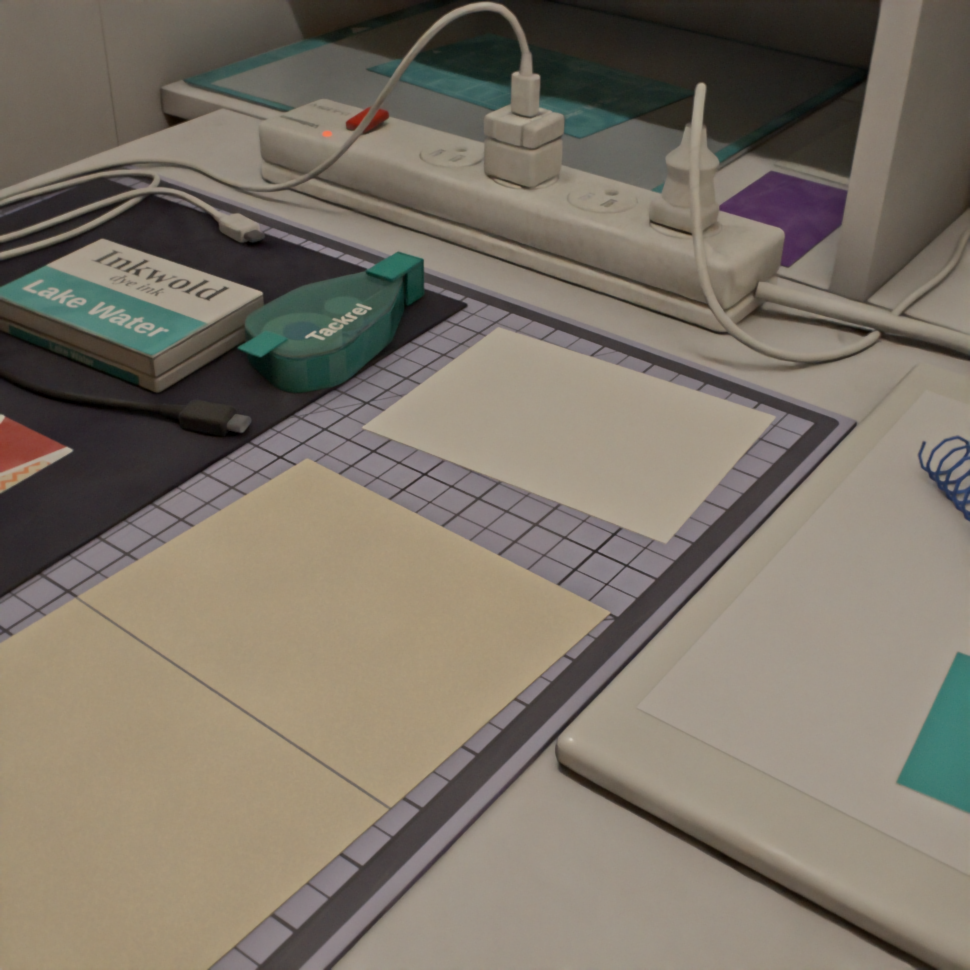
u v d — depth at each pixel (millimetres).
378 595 431
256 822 352
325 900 332
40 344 558
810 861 333
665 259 588
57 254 637
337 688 395
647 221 607
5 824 349
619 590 436
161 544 452
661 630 409
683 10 992
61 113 808
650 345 581
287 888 334
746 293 590
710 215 591
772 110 837
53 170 819
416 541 455
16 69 770
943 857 334
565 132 791
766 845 338
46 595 429
